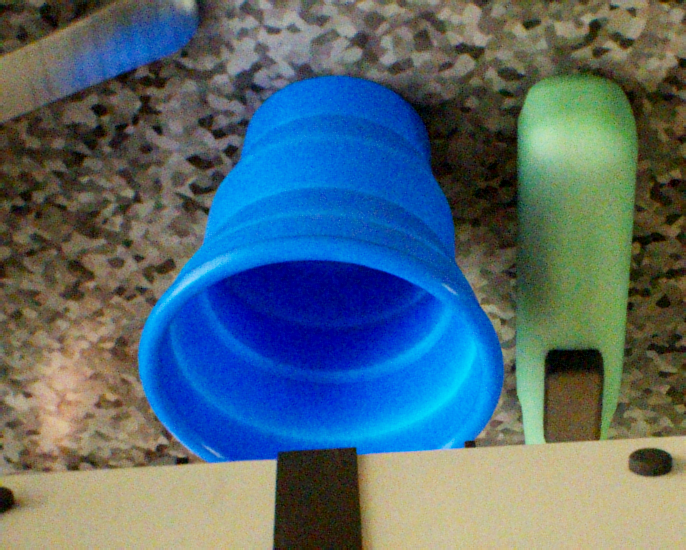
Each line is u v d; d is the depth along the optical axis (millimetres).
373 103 392
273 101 397
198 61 392
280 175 365
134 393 483
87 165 416
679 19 385
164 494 226
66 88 375
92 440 499
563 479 228
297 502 221
